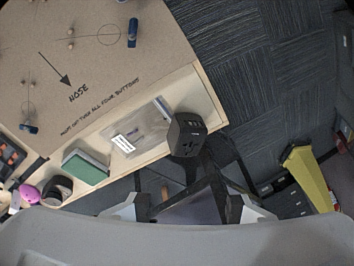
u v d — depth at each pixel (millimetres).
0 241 52
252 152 1961
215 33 1043
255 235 79
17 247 57
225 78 1292
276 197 2146
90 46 224
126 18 207
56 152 367
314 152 2290
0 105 236
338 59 1206
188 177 1707
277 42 1116
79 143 364
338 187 2043
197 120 344
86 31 206
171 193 2231
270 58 1210
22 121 274
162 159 1475
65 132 315
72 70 241
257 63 1232
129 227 87
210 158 970
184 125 324
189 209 1091
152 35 233
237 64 1222
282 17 970
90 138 361
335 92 1536
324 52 1181
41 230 74
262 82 1357
